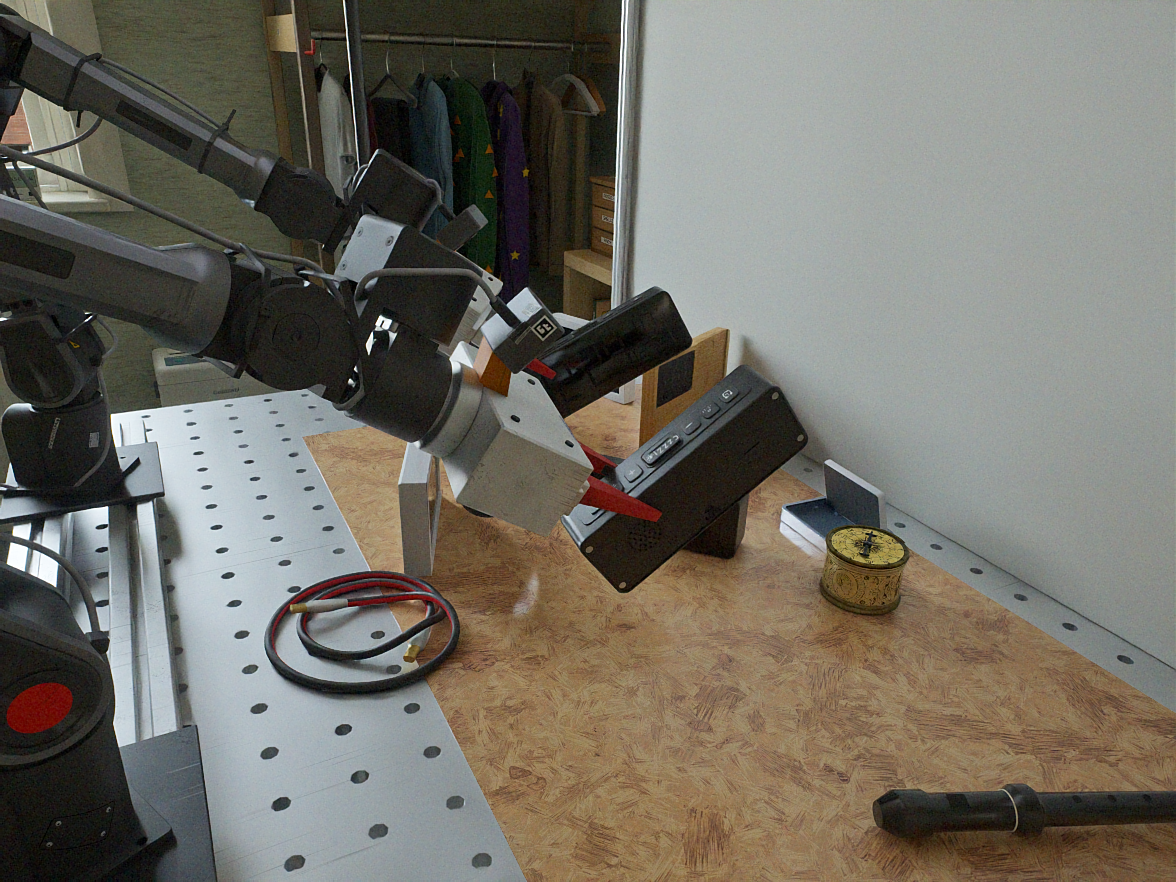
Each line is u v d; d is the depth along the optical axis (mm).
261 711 664
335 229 829
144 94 762
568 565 848
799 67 1005
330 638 735
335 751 617
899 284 924
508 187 2193
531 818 566
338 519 922
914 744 639
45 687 410
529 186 2396
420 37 2137
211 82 2179
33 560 774
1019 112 773
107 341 2281
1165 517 718
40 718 413
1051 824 559
